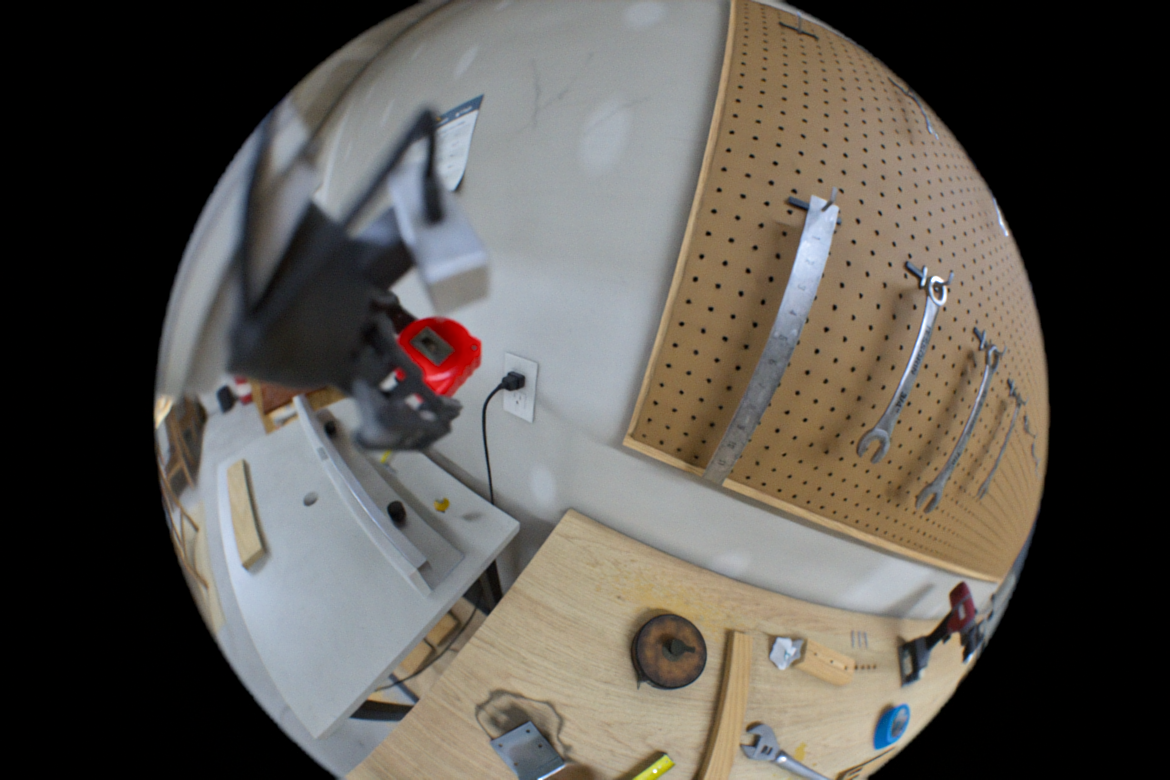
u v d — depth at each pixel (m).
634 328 0.311
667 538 0.428
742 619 0.330
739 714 0.177
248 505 0.194
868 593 0.290
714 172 0.182
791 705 0.178
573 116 0.213
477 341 0.190
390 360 0.109
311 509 0.301
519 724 0.163
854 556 0.287
